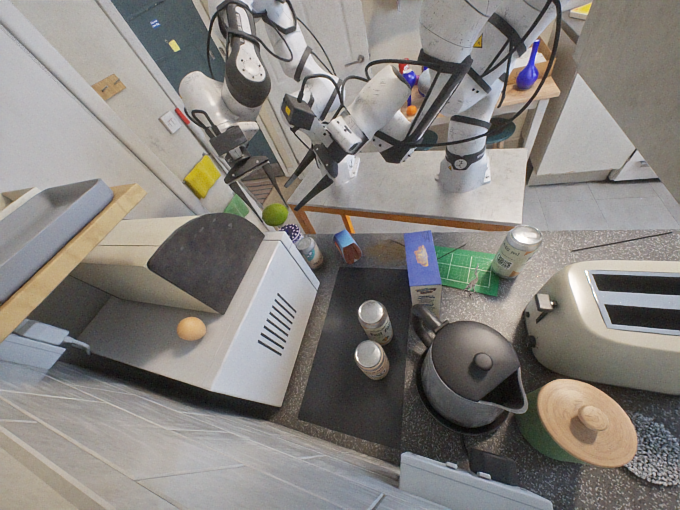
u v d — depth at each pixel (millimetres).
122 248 408
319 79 835
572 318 387
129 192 305
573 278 411
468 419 411
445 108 631
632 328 349
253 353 496
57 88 567
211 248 455
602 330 358
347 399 573
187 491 127
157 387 619
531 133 1494
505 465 285
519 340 542
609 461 316
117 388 406
